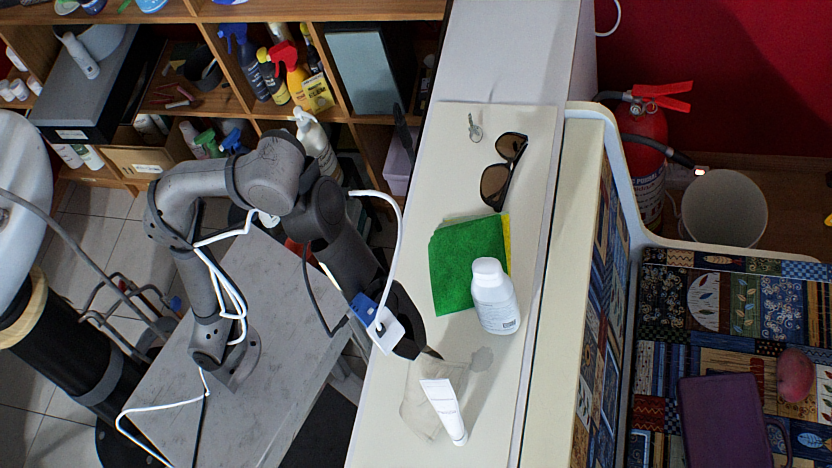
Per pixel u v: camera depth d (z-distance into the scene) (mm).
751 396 1373
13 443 2428
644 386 1498
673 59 1944
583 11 1632
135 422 1402
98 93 2194
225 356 1314
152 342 2464
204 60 2296
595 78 1971
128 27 2306
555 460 1114
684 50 1912
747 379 1389
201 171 918
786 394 1371
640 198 1957
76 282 2685
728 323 1508
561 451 1118
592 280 1294
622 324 1514
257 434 1320
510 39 1563
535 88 1484
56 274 2731
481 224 1344
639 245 1662
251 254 1514
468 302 1285
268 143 878
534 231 1328
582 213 1297
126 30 2301
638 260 1709
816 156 2071
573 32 1525
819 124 1979
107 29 2222
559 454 1116
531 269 1294
